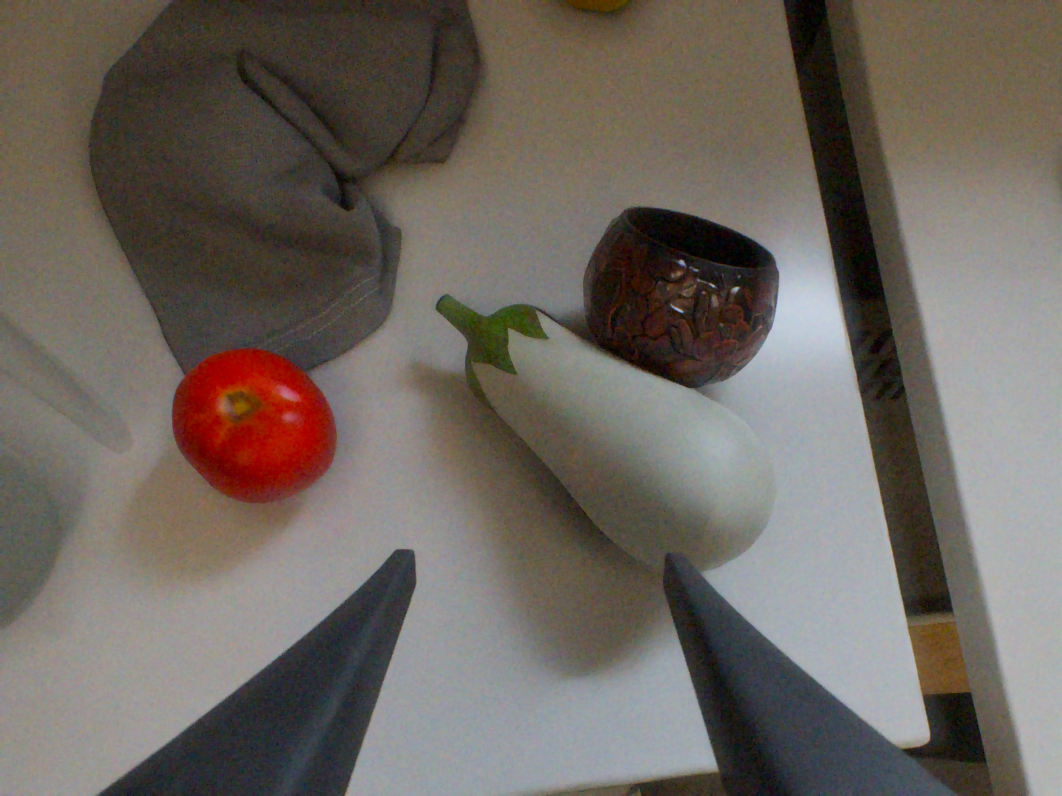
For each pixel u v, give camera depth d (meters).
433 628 0.345
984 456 0.399
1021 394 0.410
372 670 0.114
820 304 0.408
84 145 0.378
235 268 0.369
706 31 0.439
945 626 1.112
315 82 0.364
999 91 0.453
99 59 0.389
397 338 0.375
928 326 0.412
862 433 0.394
